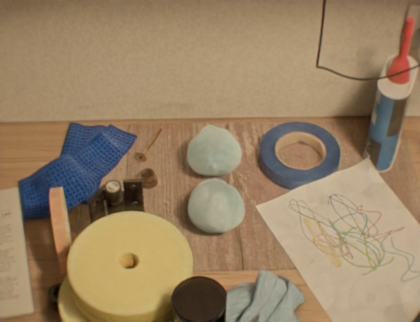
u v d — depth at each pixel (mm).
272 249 1184
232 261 1169
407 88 1182
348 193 1257
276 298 1081
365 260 1170
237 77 1305
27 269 1148
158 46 1251
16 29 1212
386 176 1282
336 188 1260
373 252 1180
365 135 1343
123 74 1291
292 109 1363
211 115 1367
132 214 1071
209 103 1346
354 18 1221
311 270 1159
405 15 1218
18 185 1262
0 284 1128
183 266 1018
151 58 1269
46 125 1352
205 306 927
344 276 1153
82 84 1304
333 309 1117
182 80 1306
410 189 1264
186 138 1332
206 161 1229
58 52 1251
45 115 1352
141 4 1189
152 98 1333
